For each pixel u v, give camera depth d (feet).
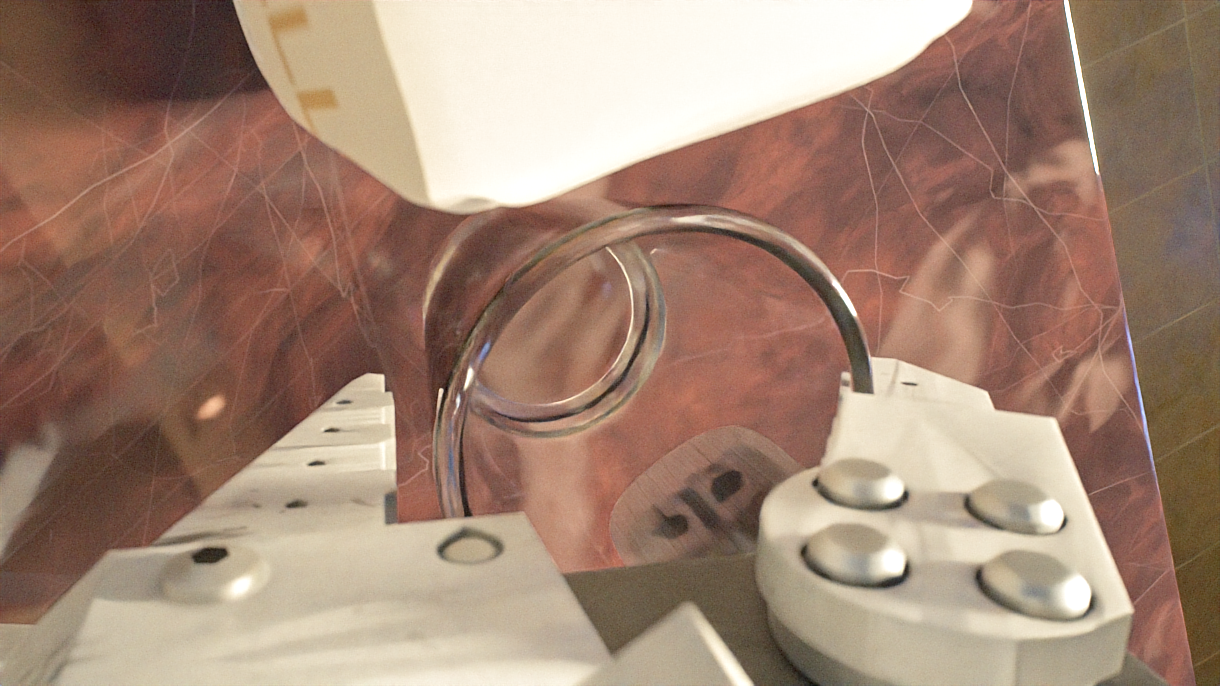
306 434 0.344
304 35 0.172
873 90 0.557
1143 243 4.496
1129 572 0.718
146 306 0.465
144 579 0.201
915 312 0.603
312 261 0.484
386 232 0.491
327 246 0.484
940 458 0.244
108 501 0.481
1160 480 4.906
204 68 0.448
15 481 0.466
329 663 0.177
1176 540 5.047
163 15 0.438
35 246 0.444
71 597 0.205
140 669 0.174
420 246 0.498
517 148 0.165
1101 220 0.631
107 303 0.459
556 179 0.172
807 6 0.176
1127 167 4.360
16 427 0.460
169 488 0.489
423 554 0.214
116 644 0.180
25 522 0.472
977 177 0.593
